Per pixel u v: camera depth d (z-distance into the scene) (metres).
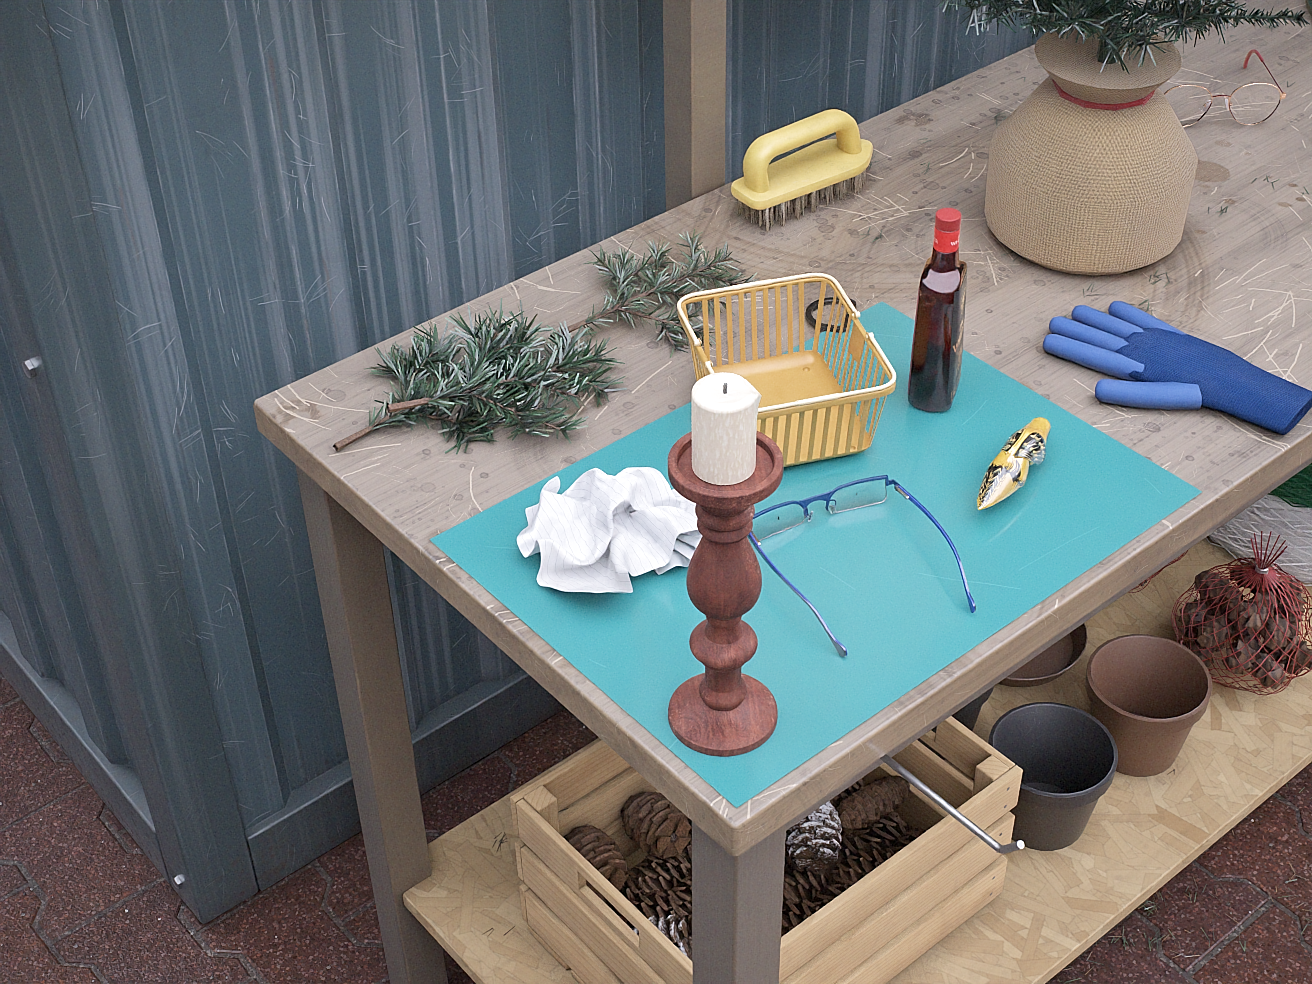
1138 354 1.583
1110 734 1.974
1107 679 2.104
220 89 1.683
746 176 1.759
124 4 1.578
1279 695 2.164
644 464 1.507
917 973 1.877
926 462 1.504
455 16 1.796
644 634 1.357
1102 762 1.982
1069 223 1.666
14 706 2.485
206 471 1.874
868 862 1.883
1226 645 2.226
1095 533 1.434
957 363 1.535
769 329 1.652
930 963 1.886
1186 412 1.552
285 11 1.668
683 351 1.620
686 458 1.156
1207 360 1.572
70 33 1.541
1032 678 2.157
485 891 1.965
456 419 1.542
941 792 1.925
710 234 1.774
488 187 1.934
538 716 2.436
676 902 1.846
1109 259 1.685
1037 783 2.062
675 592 1.391
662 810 1.883
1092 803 1.951
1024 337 1.637
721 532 1.165
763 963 1.392
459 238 1.943
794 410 1.435
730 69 2.086
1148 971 2.135
